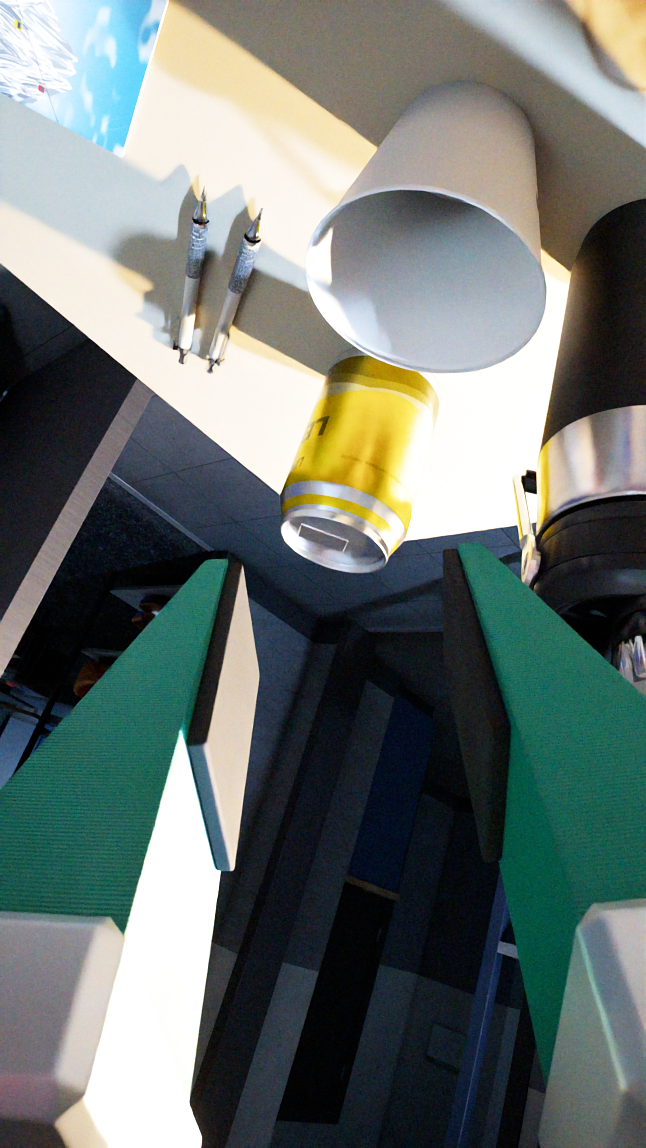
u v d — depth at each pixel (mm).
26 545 1170
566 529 200
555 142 267
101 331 473
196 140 325
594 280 255
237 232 363
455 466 461
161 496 2471
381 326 266
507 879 66
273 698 2665
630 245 252
